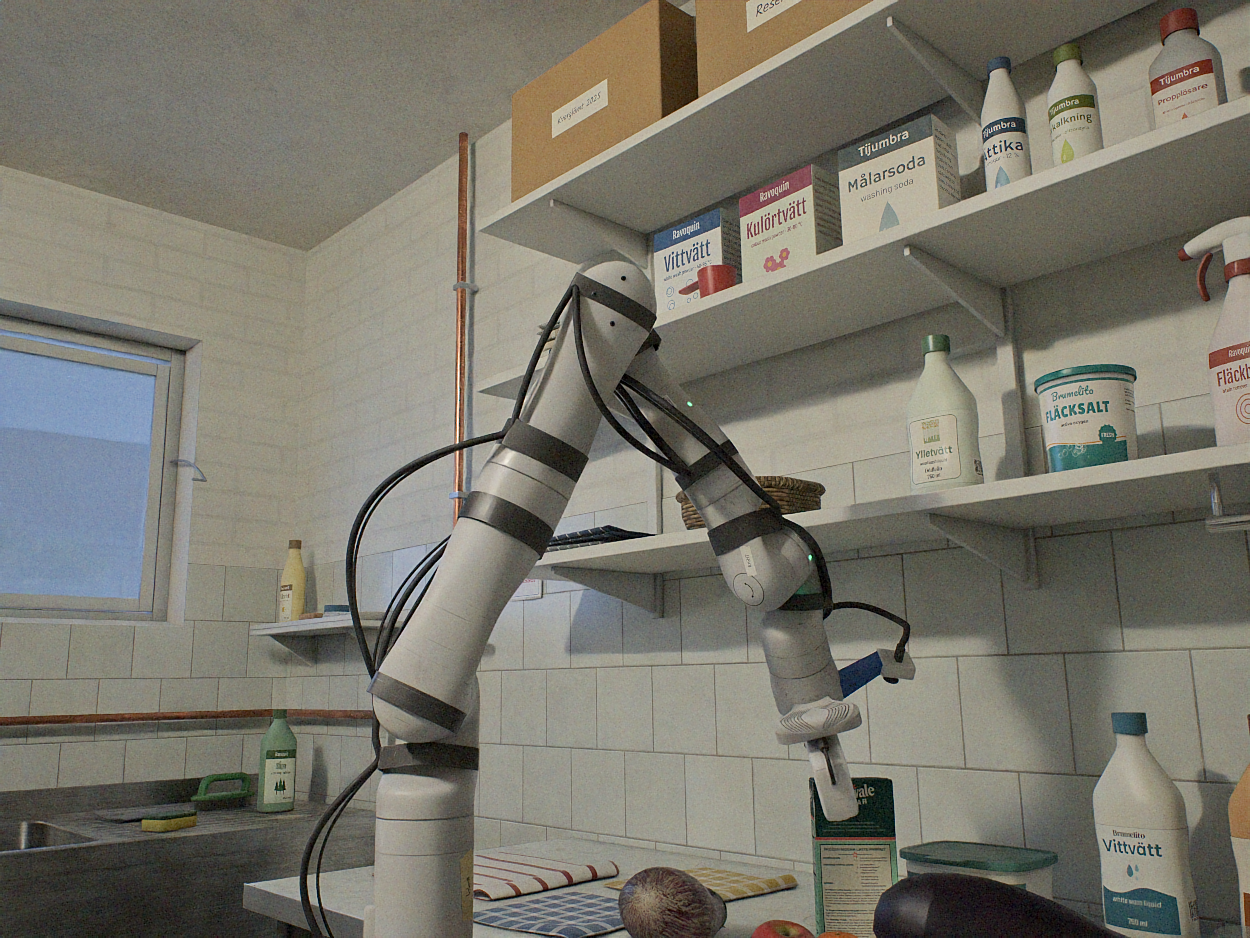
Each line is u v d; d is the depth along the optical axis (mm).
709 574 1823
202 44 2171
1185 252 1148
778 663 1107
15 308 2677
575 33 2153
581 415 1018
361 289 2922
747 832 1693
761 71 1504
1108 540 1330
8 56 2202
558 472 1009
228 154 2620
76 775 2553
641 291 1038
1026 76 1500
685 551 1580
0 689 2472
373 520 2712
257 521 2971
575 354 1020
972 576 1460
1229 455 990
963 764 1435
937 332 1555
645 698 1900
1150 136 1082
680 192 1859
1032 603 1392
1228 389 1074
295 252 3187
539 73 2293
